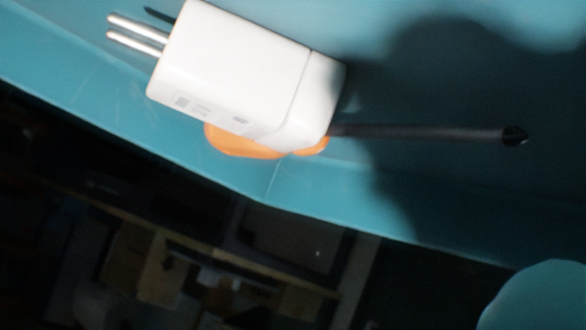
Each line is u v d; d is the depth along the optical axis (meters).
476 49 0.153
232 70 0.184
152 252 2.540
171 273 2.608
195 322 3.168
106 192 2.886
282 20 0.182
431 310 2.382
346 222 0.332
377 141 0.278
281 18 0.180
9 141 4.023
